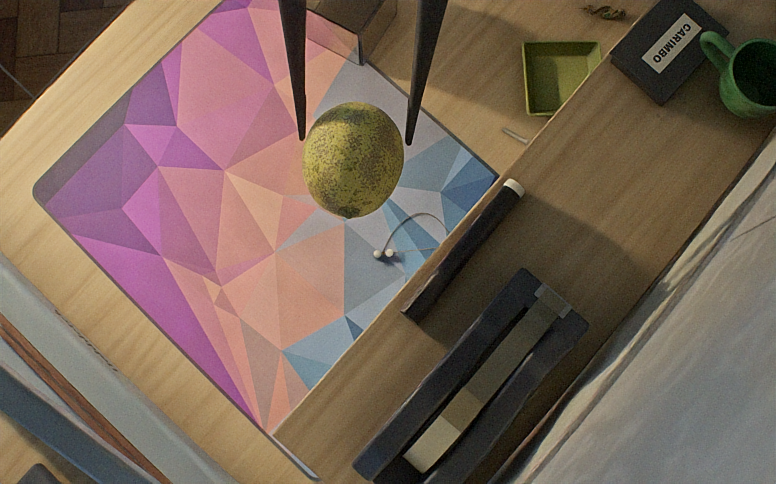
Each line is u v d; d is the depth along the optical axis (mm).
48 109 936
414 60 610
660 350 422
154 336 887
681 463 262
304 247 901
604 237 697
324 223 906
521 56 939
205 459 821
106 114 932
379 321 687
